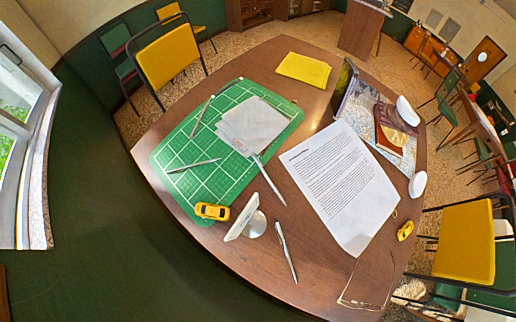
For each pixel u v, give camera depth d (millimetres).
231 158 340
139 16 958
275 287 226
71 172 253
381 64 1984
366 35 1539
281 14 2392
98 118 816
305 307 200
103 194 377
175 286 325
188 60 658
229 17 1963
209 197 302
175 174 321
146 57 459
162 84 606
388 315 532
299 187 315
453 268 172
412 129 286
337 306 194
